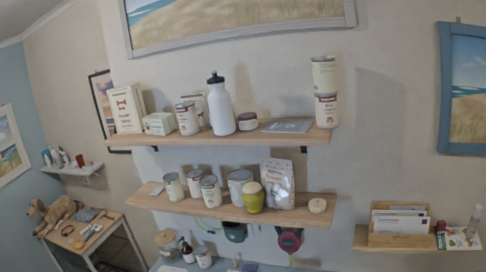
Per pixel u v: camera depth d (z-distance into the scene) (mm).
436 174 938
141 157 1405
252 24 928
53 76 1858
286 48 942
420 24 740
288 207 1066
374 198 1076
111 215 2203
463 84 754
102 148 1974
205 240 1516
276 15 887
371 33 819
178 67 1112
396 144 953
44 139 2237
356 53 868
